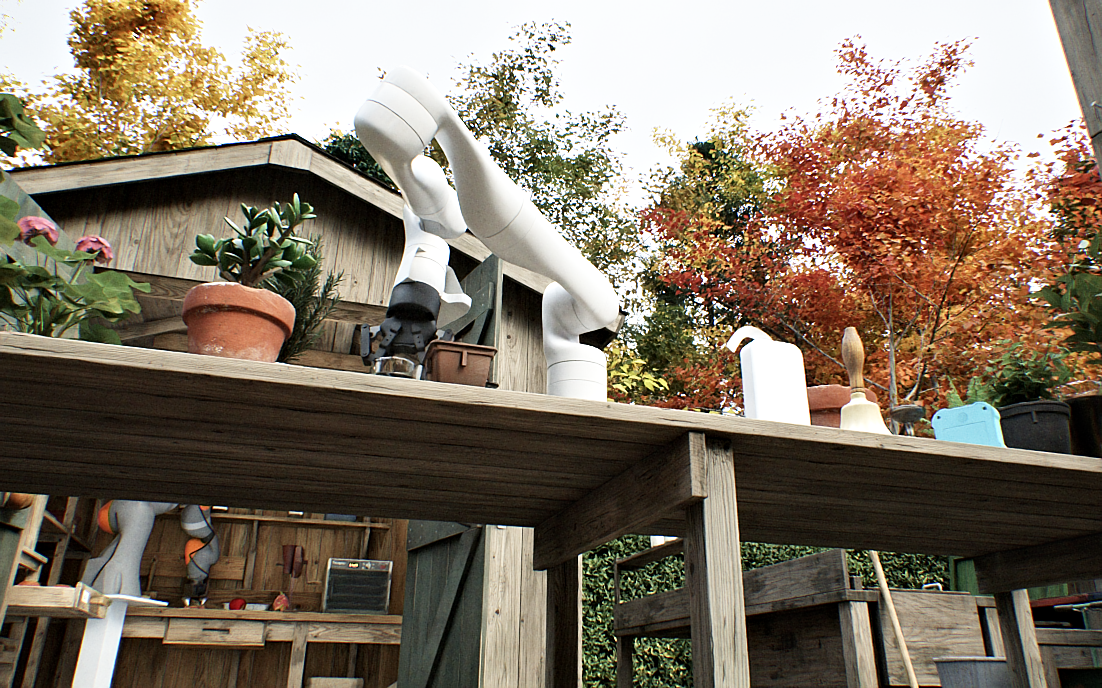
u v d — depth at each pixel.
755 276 30.310
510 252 1.166
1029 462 0.979
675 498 0.866
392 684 4.240
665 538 4.317
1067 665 4.071
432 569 2.711
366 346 1.179
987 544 1.490
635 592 5.663
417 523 2.858
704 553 0.830
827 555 2.923
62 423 0.857
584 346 1.242
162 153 3.112
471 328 2.879
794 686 3.184
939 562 6.500
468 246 3.366
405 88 1.005
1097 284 1.332
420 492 1.140
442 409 0.804
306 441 0.911
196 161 3.138
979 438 1.056
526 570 3.075
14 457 0.987
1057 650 4.134
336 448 0.936
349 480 1.078
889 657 2.759
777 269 16.419
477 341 2.763
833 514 1.255
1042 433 1.089
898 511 1.230
